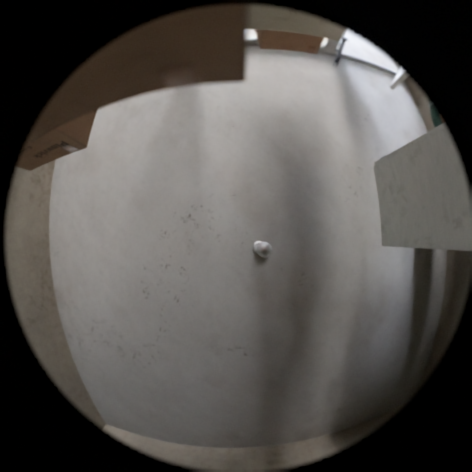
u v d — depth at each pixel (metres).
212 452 1.132
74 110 0.202
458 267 1.035
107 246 1.205
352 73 1.205
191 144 1.205
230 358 1.205
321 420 1.205
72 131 0.450
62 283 1.205
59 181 1.205
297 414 1.205
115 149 1.205
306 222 1.205
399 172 0.697
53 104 0.163
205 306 1.205
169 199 1.205
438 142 0.415
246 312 1.205
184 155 1.205
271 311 1.205
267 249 0.907
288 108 1.205
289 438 1.205
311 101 1.205
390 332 1.205
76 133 0.474
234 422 1.205
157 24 0.104
